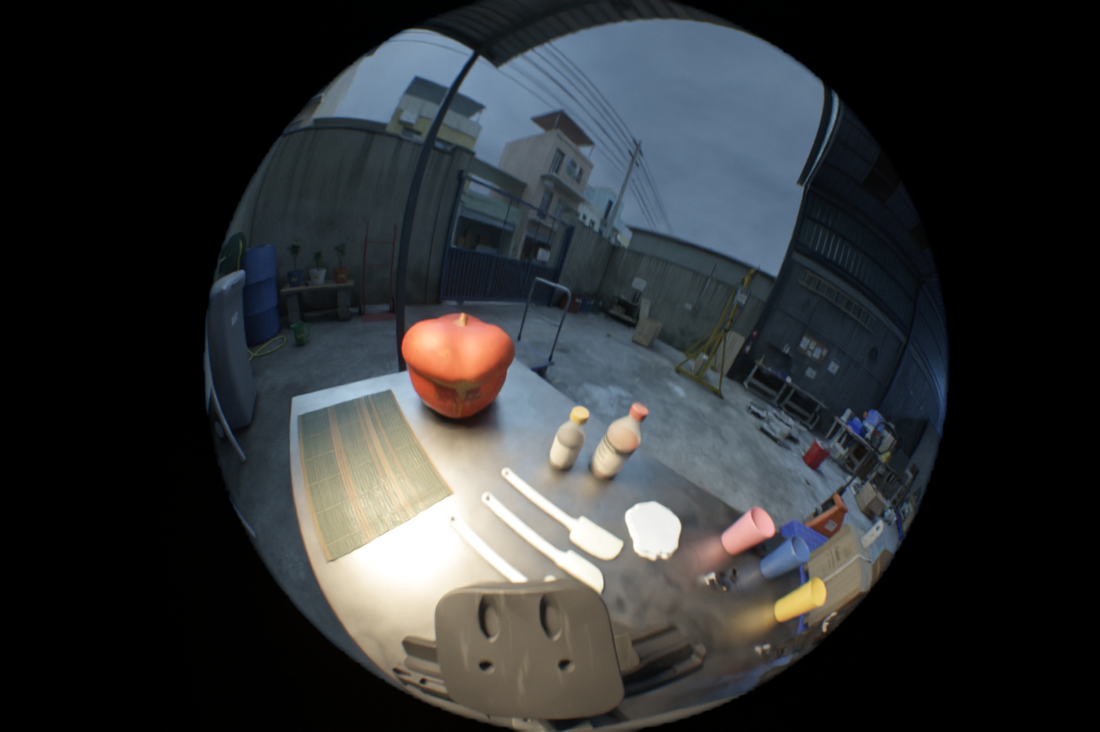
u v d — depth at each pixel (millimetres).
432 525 224
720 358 5133
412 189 746
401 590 125
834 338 3260
